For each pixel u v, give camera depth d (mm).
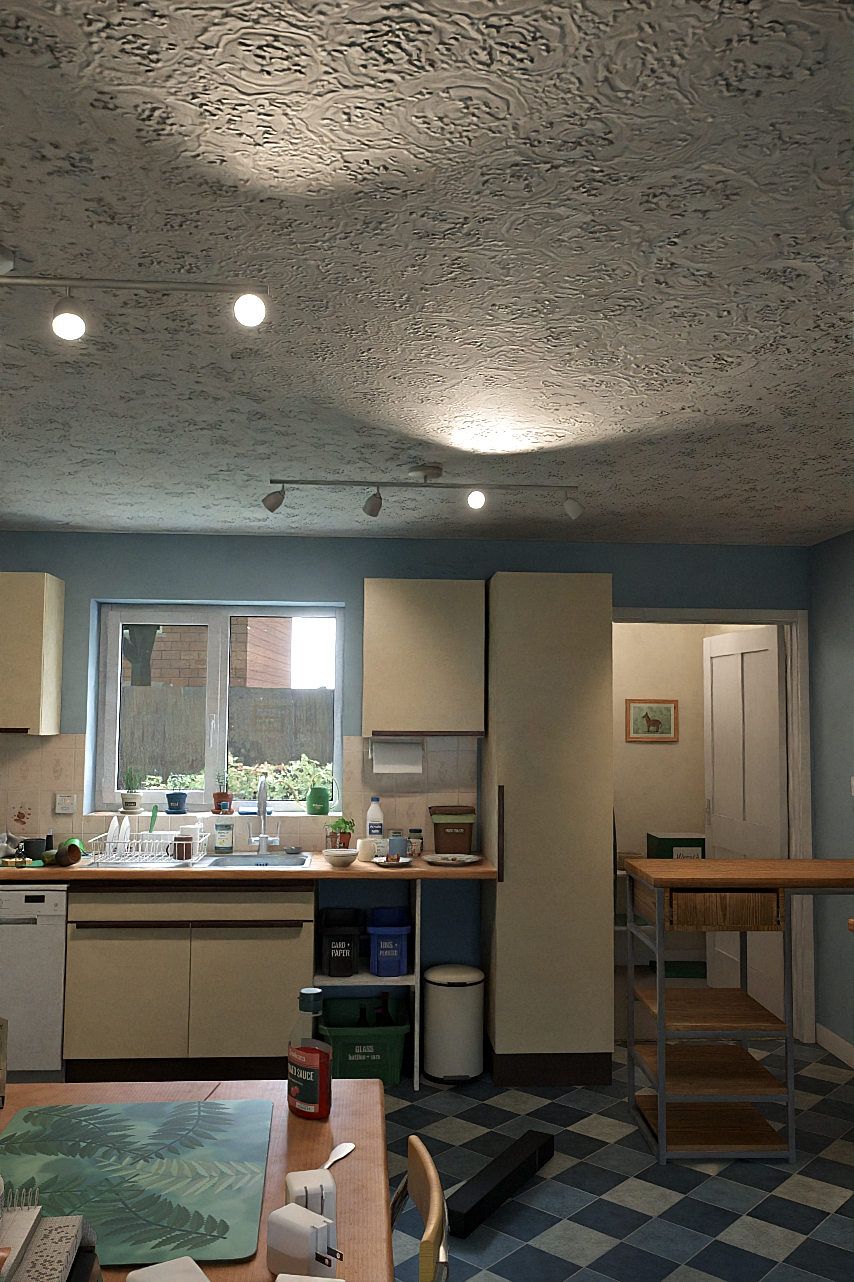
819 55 1368
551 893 4393
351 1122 1629
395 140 1578
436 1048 4424
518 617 4468
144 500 4236
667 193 1730
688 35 1330
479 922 4953
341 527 4802
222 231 1879
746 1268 2944
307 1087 1637
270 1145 1539
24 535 4942
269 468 3672
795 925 5100
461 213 1805
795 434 3179
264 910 4311
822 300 2165
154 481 3891
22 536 4941
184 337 2407
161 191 1738
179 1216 1304
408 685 4701
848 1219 3238
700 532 4853
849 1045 4679
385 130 1551
